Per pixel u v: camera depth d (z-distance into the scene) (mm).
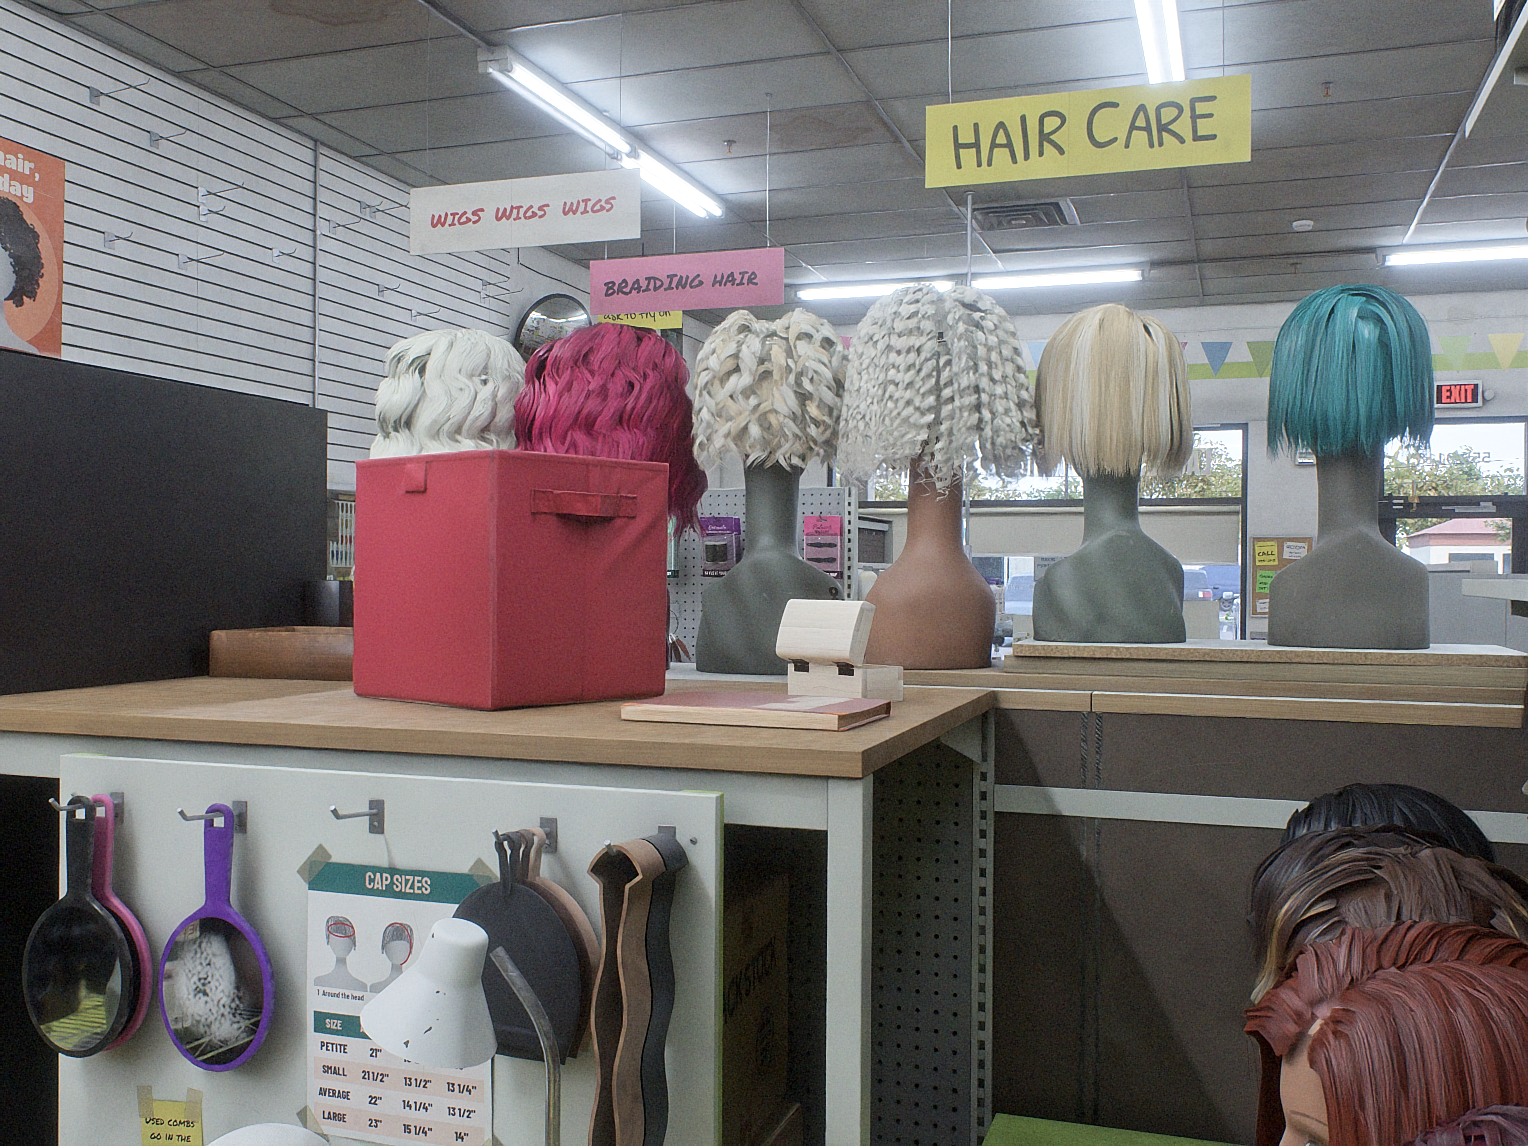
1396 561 1811
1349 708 1725
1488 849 1537
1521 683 1708
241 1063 1337
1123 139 3973
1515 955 884
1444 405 10095
